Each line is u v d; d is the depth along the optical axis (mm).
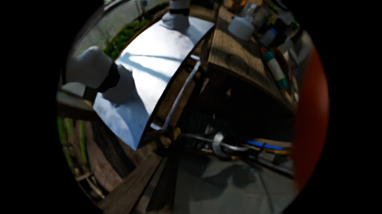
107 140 716
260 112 812
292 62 199
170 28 345
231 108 674
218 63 165
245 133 925
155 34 339
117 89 206
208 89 333
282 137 420
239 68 170
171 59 316
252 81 171
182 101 908
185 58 332
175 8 220
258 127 785
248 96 571
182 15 273
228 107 672
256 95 649
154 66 304
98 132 696
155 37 335
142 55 308
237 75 175
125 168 689
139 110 271
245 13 141
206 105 655
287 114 305
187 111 895
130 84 258
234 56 175
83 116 359
